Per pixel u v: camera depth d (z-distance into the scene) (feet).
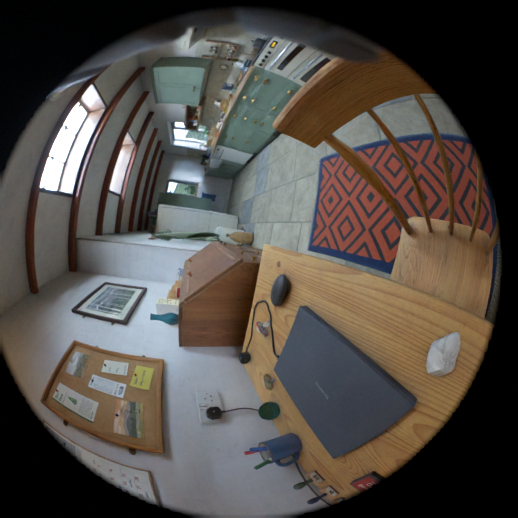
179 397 1.382
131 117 4.288
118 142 4.516
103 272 4.238
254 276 2.431
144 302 3.441
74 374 0.847
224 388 1.696
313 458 0.503
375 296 0.648
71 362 0.971
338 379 0.660
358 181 2.855
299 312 1.124
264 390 1.488
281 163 6.428
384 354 0.508
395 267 1.146
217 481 0.376
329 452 0.401
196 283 2.446
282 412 1.099
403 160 0.436
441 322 0.257
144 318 2.814
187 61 2.300
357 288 0.769
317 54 1.119
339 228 3.498
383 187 0.728
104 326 2.087
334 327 0.878
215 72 3.457
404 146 1.443
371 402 0.404
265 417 1.288
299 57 1.476
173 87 3.609
